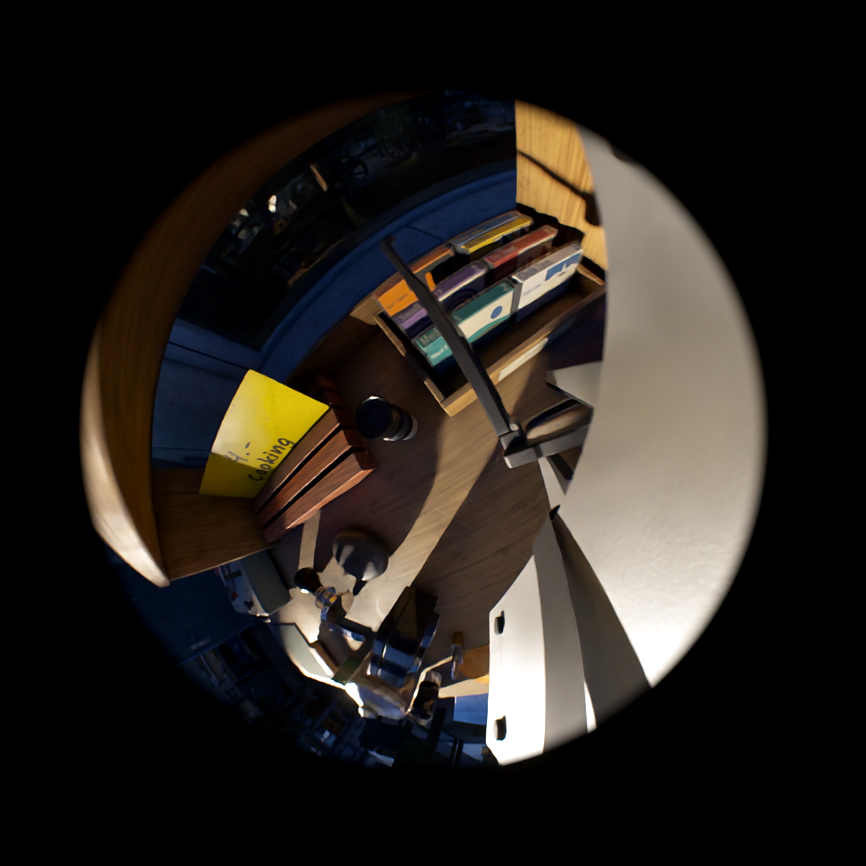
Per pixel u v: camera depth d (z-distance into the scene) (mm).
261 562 263
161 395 260
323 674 233
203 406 399
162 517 117
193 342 341
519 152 69
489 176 361
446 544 196
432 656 176
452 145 455
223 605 897
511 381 193
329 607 177
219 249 983
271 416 183
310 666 249
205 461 530
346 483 204
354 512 238
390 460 229
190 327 310
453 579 187
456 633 170
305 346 528
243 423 165
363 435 157
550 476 58
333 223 686
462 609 178
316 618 251
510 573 168
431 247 427
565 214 107
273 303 710
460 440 205
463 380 202
